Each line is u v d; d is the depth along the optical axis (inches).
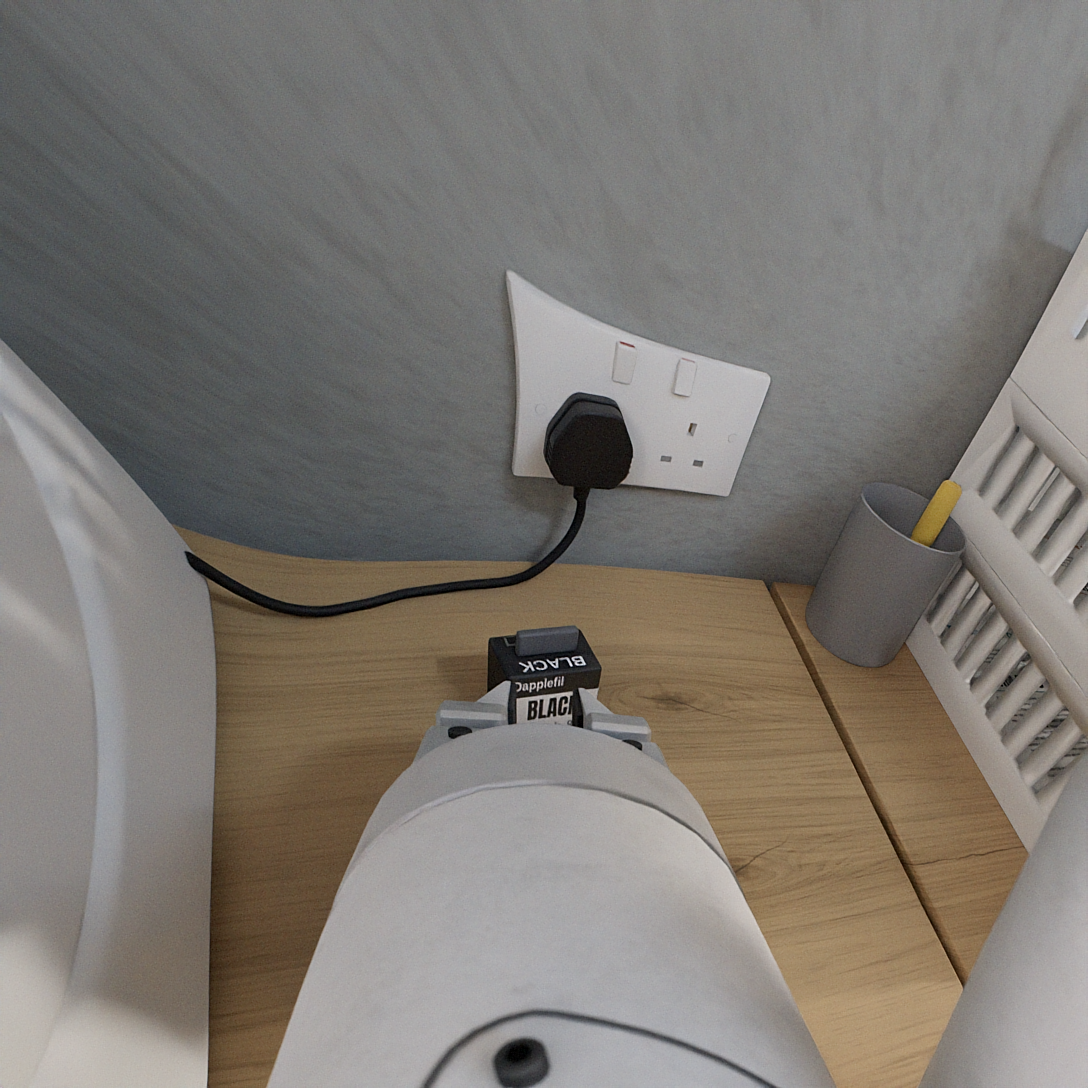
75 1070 5.98
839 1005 12.71
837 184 12.42
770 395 14.76
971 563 17.23
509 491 14.82
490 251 11.53
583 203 11.50
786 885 13.73
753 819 14.32
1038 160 13.64
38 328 11.97
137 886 7.04
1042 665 15.83
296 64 10.72
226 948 9.25
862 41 11.88
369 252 11.39
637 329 12.68
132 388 12.25
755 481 16.94
